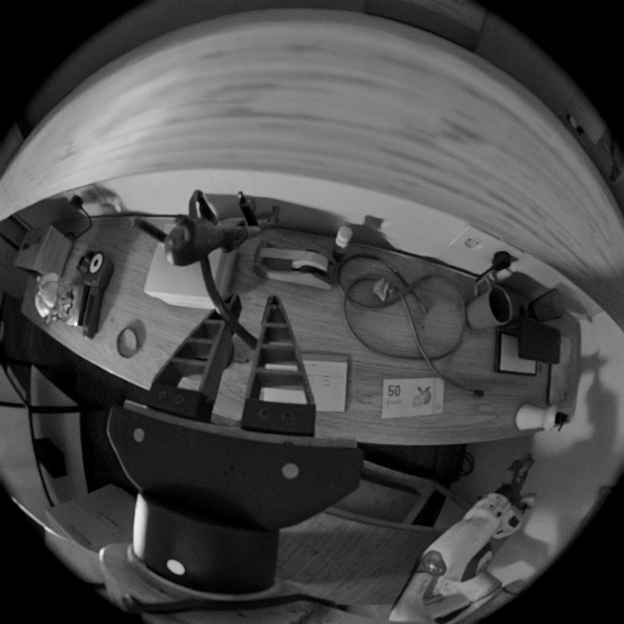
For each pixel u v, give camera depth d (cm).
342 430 42.6
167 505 5.4
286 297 48.4
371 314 48.3
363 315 48.2
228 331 13.0
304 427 8.7
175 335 45.4
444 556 17.5
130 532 58.8
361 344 46.2
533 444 61.7
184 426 8.2
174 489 6.3
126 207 49.4
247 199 44.9
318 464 7.4
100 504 65.0
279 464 7.4
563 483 30.6
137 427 7.8
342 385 44.5
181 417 9.2
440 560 17.2
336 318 47.8
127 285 47.5
